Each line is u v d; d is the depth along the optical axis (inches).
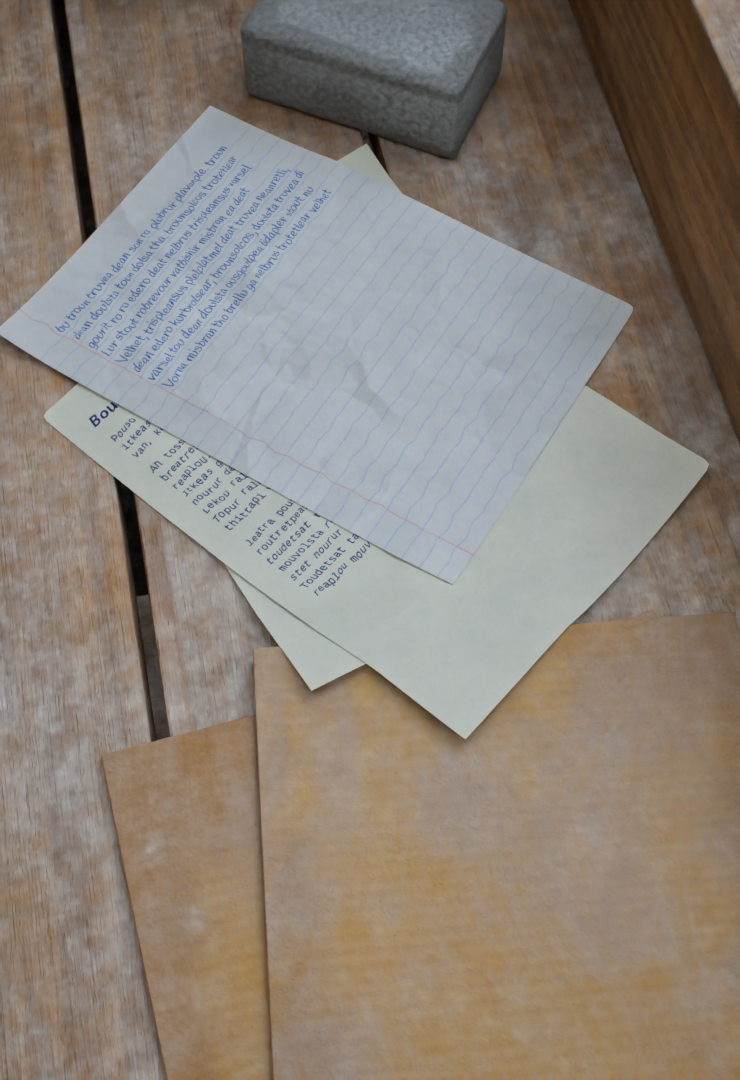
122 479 20.69
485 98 23.99
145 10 25.31
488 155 23.64
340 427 21.05
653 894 17.54
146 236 22.80
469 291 22.23
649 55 21.65
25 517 20.44
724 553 20.12
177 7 25.34
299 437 20.97
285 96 23.84
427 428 21.02
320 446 20.89
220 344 21.72
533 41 24.90
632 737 18.50
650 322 22.02
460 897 17.53
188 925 17.54
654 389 21.43
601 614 19.68
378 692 18.82
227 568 20.00
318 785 18.22
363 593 19.68
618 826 17.95
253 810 18.23
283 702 18.75
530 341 21.78
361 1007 16.92
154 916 17.59
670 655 19.05
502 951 17.22
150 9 25.32
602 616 19.67
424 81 22.33
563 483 20.61
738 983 17.02
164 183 23.35
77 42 24.94
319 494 20.50
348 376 21.47
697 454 20.89
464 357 21.63
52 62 24.71
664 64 21.08
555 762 18.35
